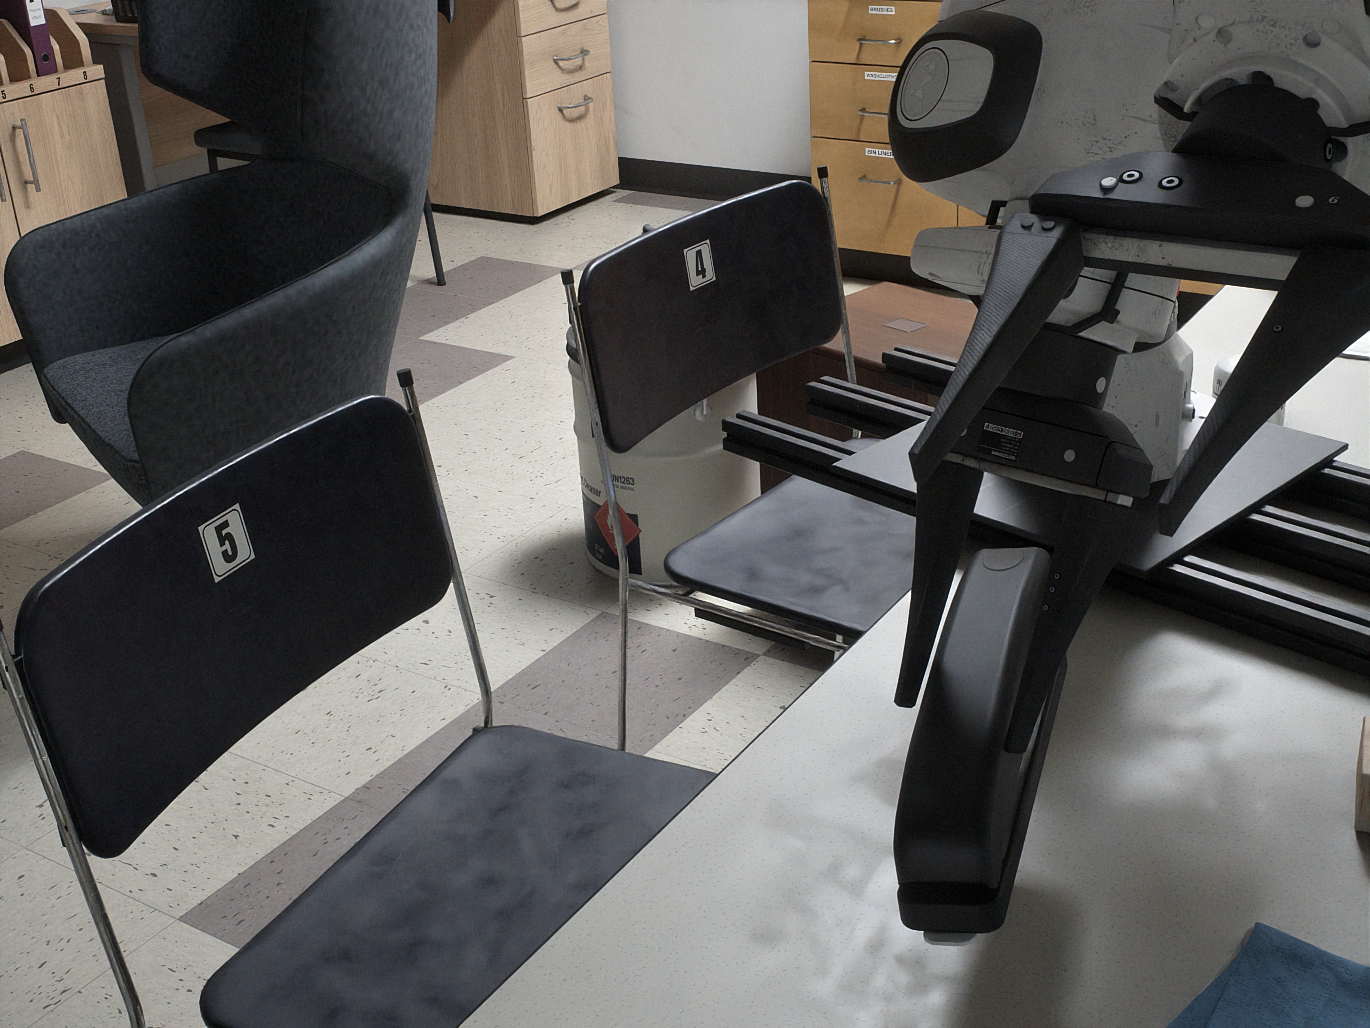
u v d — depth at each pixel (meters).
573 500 3.224
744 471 2.856
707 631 2.738
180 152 4.506
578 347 1.862
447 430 3.579
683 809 1.025
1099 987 0.864
